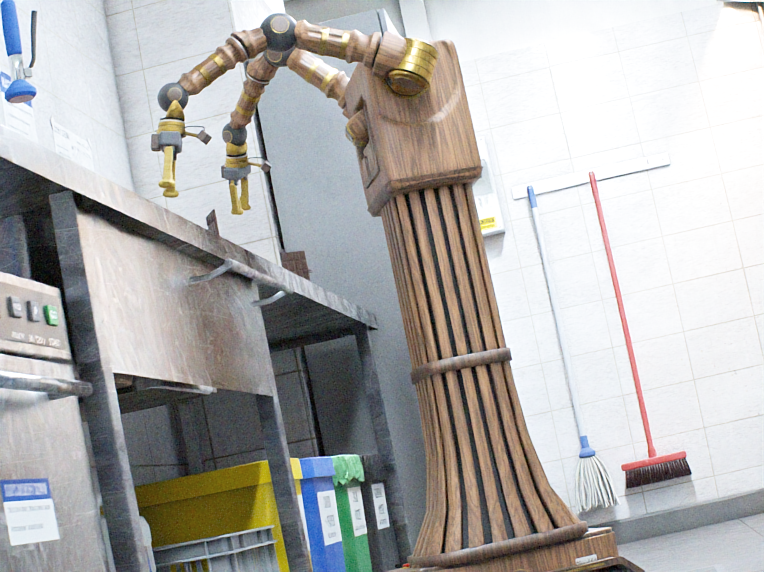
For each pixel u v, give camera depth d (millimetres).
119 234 2292
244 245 4569
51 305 1998
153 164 4646
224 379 2716
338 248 4539
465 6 6530
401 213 3693
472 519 3554
